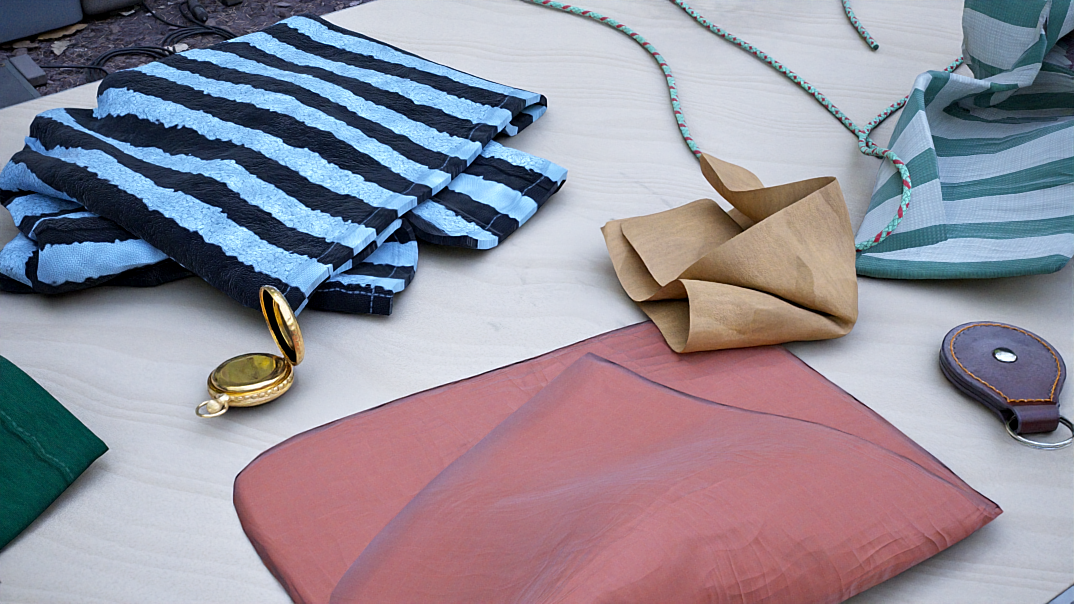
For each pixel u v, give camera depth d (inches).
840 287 22.20
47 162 24.56
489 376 21.93
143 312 23.56
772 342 22.11
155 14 100.21
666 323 22.66
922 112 24.66
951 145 26.28
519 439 20.49
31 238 24.46
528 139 28.22
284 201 24.38
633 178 26.90
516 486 19.11
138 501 19.81
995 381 21.12
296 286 22.66
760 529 16.90
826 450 19.00
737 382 21.65
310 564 18.65
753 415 20.49
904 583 18.32
